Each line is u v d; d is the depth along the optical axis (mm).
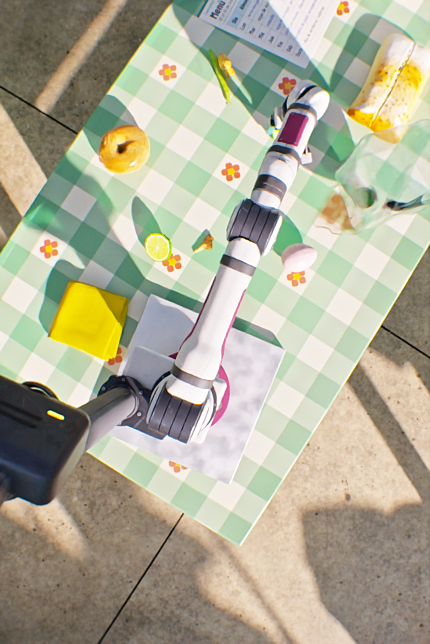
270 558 1811
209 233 1084
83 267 1075
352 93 1101
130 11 1853
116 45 1848
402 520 1827
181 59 1093
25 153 1828
